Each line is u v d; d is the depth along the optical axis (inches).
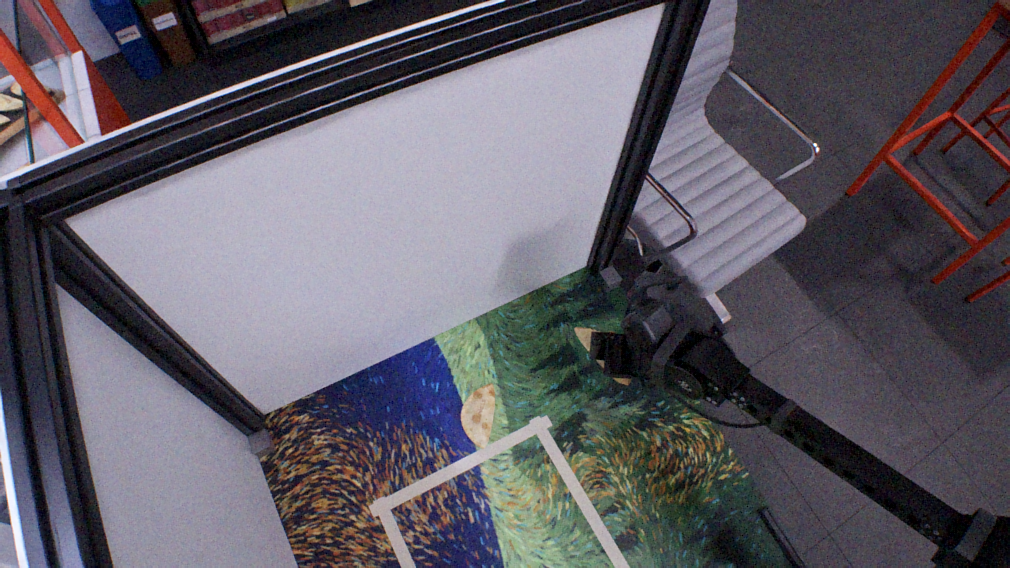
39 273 19.12
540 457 46.17
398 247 37.23
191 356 34.63
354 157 28.93
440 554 42.65
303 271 34.42
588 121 36.00
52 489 15.31
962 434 79.59
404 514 43.93
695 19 30.32
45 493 15.58
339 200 30.96
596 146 38.75
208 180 25.55
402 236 36.46
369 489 44.74
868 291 90.54
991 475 76.72
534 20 25.07
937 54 119.21
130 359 28.58
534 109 32.61
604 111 35.94
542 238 45.74
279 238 31.04
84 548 14.81
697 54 67.03
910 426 80.16
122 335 28.46
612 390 48.87
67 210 21.14
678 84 34.41
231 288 32.39
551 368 49.69
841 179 101.22
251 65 111.62
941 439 79.25
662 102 35.19
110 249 25.77
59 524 14.89
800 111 108.84
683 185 75.18
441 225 37.57
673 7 30.09
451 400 48.22
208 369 36.69
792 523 73.94
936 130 98.53
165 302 30.55
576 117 35.08
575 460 46.11
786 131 106.22
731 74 73.24
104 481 20.68
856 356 85.22
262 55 112.99
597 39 30.32
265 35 109.52
